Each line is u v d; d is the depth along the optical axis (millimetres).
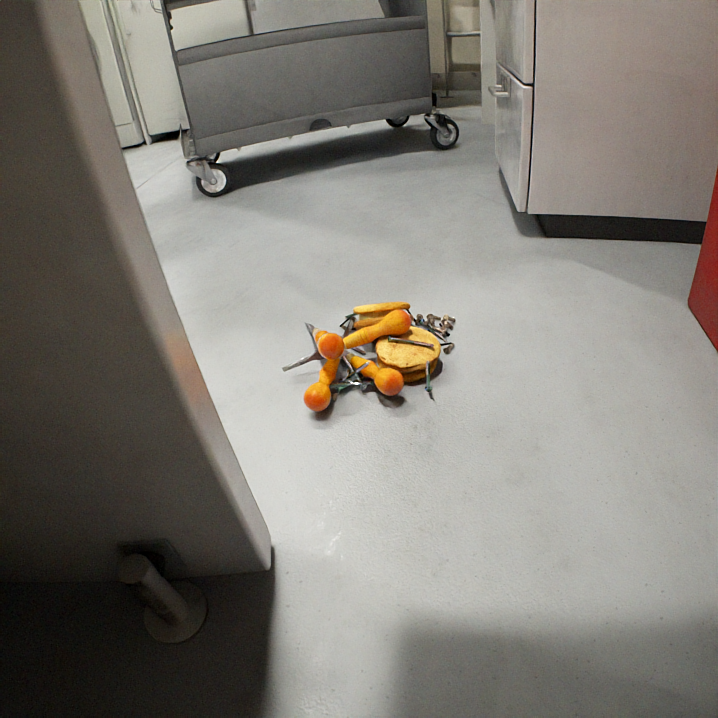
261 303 780
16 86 154
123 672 349
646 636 325
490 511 444
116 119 1893
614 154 726
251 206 1140
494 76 1460
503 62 864
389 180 1176
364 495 476
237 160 1508
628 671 307
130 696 333
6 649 362
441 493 467
